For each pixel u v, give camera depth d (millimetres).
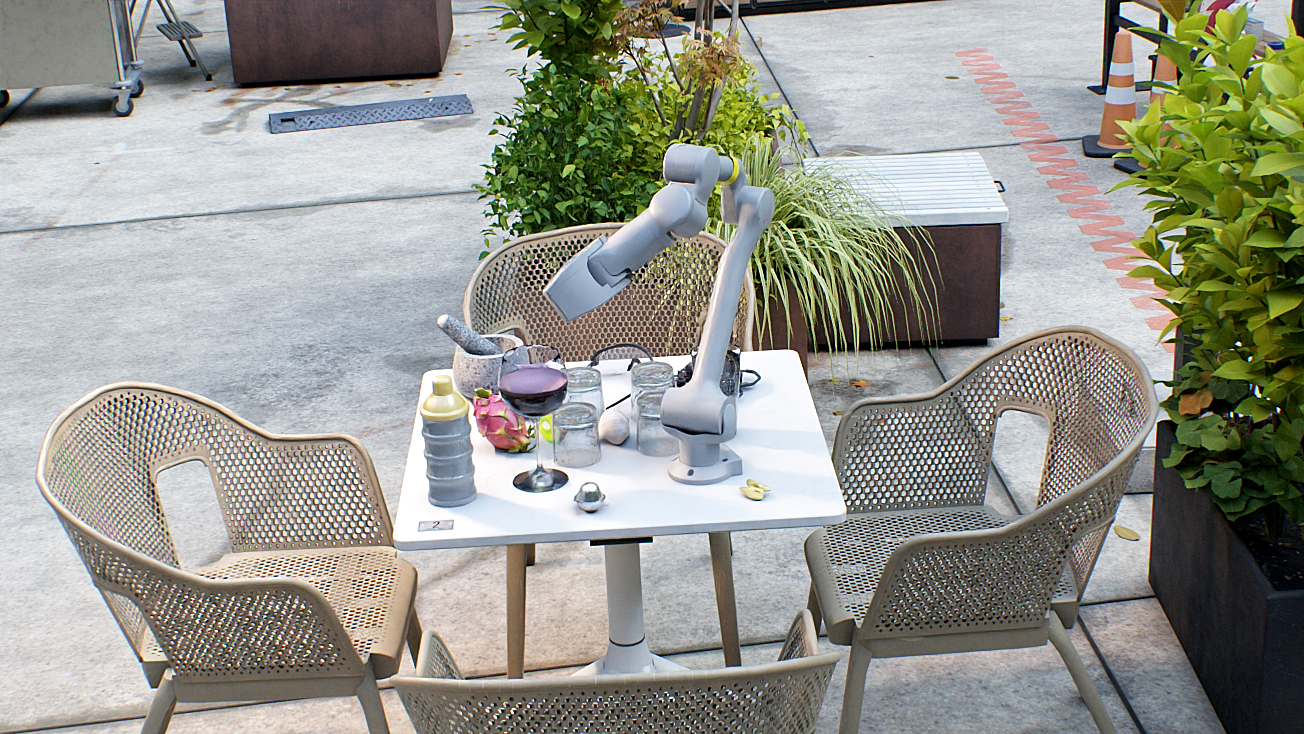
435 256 6533
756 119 6036
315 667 3078
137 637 3206
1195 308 3547
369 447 5035
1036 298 5868
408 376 5499
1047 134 7645
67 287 6402
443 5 9413
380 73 9073
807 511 2901
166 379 5565
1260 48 7005
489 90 8815
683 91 4789
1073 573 3277
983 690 3775
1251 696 3415
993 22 9713
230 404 5361
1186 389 3907
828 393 5236
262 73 9049
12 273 6572
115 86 8606
